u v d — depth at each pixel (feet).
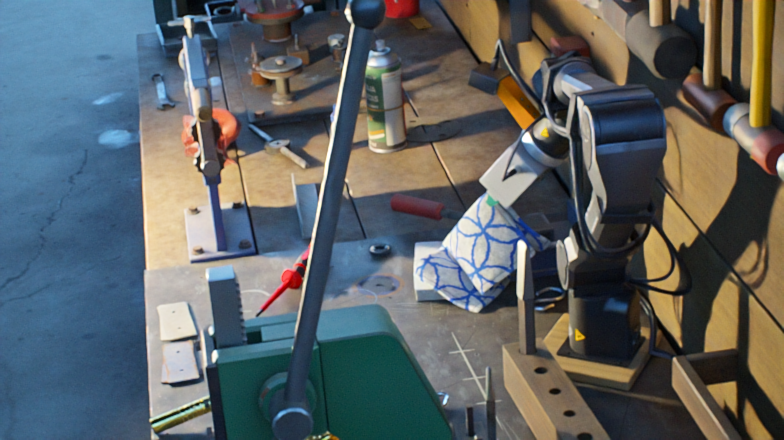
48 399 11.923
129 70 18.972
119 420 11.565
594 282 6.125
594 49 7.007
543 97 6.149
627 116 5.295
